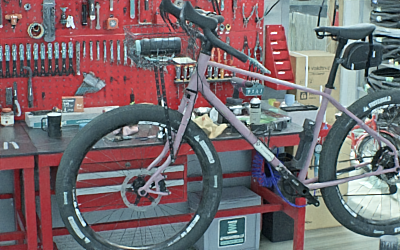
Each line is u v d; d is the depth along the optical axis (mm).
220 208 4745
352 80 8484
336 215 3358
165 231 4975
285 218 5046
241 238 4861
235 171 5105
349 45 3225
